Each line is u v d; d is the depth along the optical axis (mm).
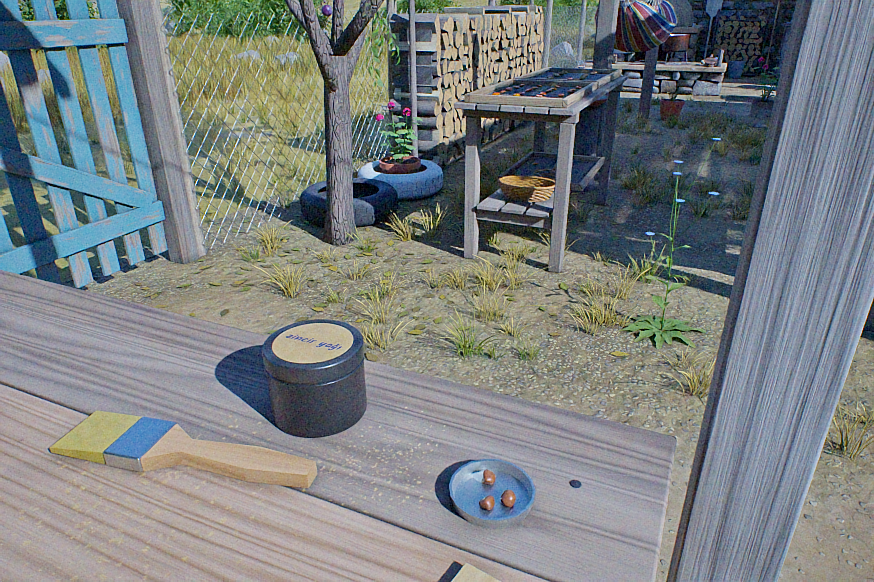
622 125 5946
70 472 481
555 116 2507
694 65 8154
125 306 748
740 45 10016
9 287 802
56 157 2322
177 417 545
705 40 10582
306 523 432
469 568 388
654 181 3996
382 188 3525
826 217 394
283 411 511
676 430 1749
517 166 3375
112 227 2570
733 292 486
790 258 412
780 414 458
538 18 5924
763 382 454
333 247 3099
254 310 2462
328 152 2985
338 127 2917
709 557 536
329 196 3072
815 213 396
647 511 439
